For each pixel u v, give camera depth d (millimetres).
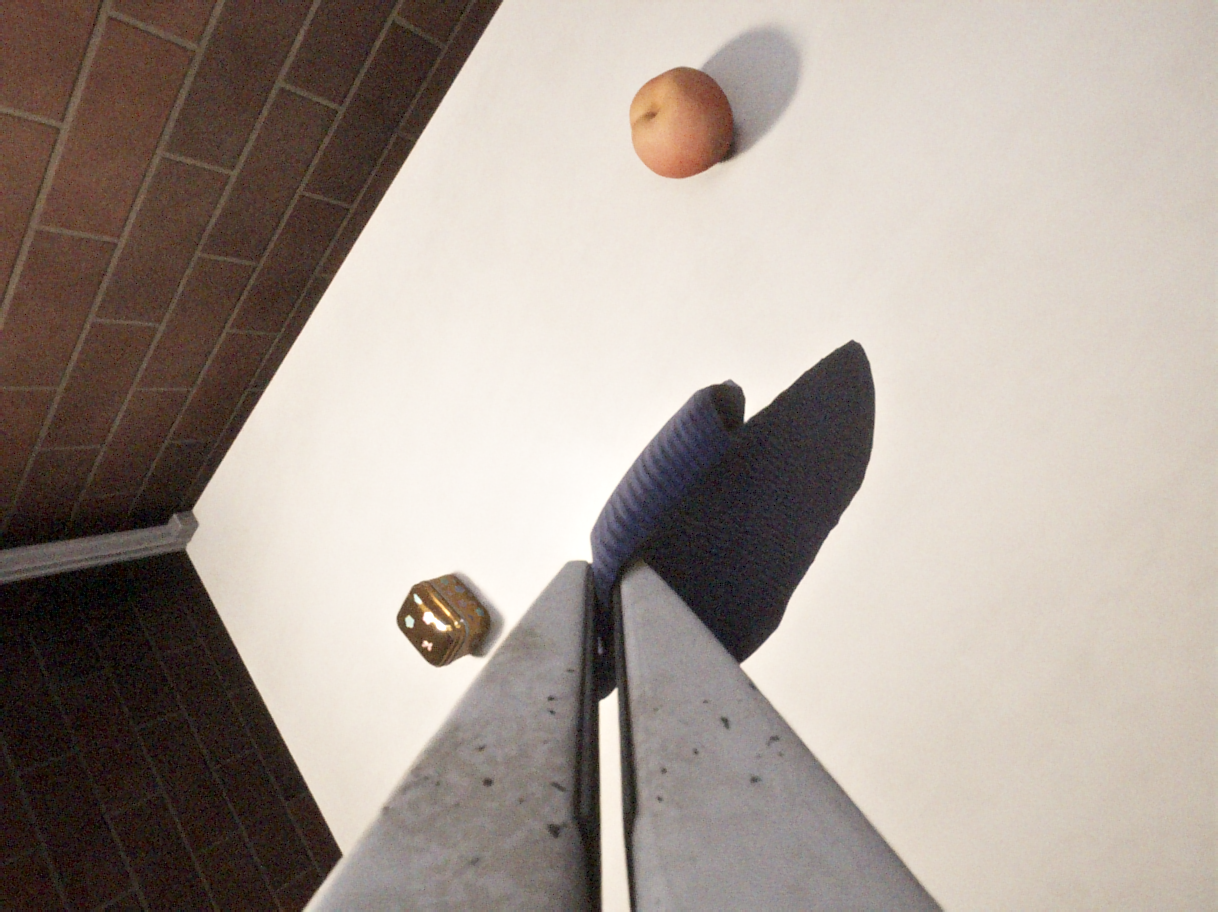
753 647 189
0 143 582
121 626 1181
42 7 530
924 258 495
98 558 926
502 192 681
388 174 852
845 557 539
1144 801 453
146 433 944
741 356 569
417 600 703
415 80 773
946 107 481
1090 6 437
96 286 733
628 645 104
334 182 813
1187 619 435
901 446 512
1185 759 441
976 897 510
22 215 636
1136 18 426
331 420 837
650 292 607
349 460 826
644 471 129
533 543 694
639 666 98
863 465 291
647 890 66
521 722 88
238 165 724
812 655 558
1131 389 440
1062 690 472
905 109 494
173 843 1024
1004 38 461
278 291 890
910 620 518
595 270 634
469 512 735
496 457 710
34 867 912
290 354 868
